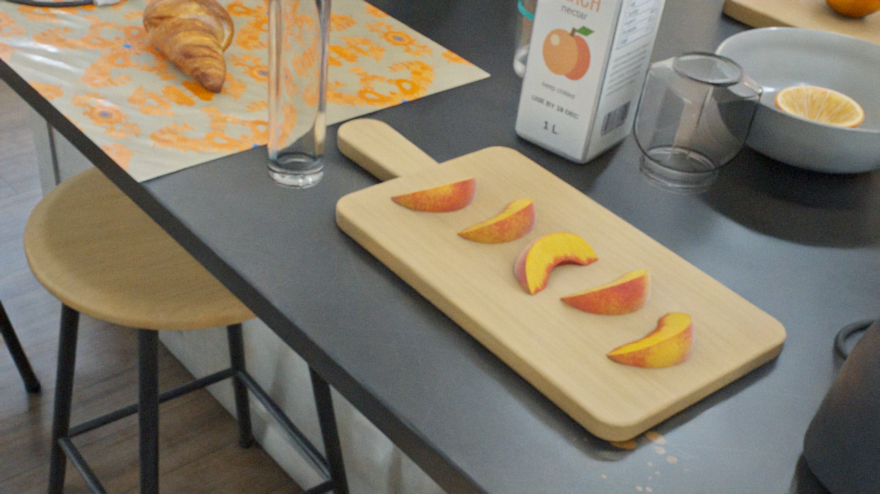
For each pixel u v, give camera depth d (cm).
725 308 74.4
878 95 98.6
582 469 63.8
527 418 66.7
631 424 64.8
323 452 165.4
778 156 90.0
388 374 68.8
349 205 80.3
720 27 116.2
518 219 78.1
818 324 76.7
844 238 85.7
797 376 72.0
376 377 68.5
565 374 67.6
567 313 72.5
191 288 113.9
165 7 96.8
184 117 91.5
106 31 102.8
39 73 95.3
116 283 113.5
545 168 90.2
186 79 96.7
